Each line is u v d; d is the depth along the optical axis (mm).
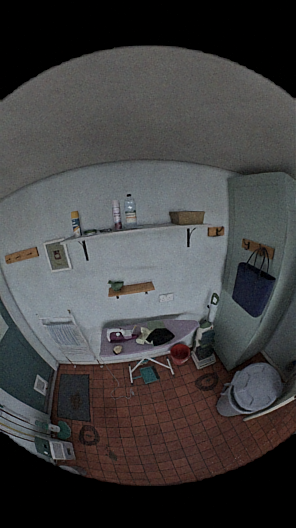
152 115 329
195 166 976
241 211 1028
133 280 1259
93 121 312
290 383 506
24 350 972
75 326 1234
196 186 1049
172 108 275
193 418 805
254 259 988
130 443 522
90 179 875
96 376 1436
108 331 1115
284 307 1025
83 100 164
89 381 1340
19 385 577
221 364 1459
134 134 489
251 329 1026
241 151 556
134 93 182
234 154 634
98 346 1507
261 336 1101
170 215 1108
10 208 752
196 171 995
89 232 870
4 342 700
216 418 720
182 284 1384
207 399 1015
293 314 956
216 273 1430
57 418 635
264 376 621
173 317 1535
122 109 270
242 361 1286
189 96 187
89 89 117
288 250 668
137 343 1121
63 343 1279
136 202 1019
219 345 1599
